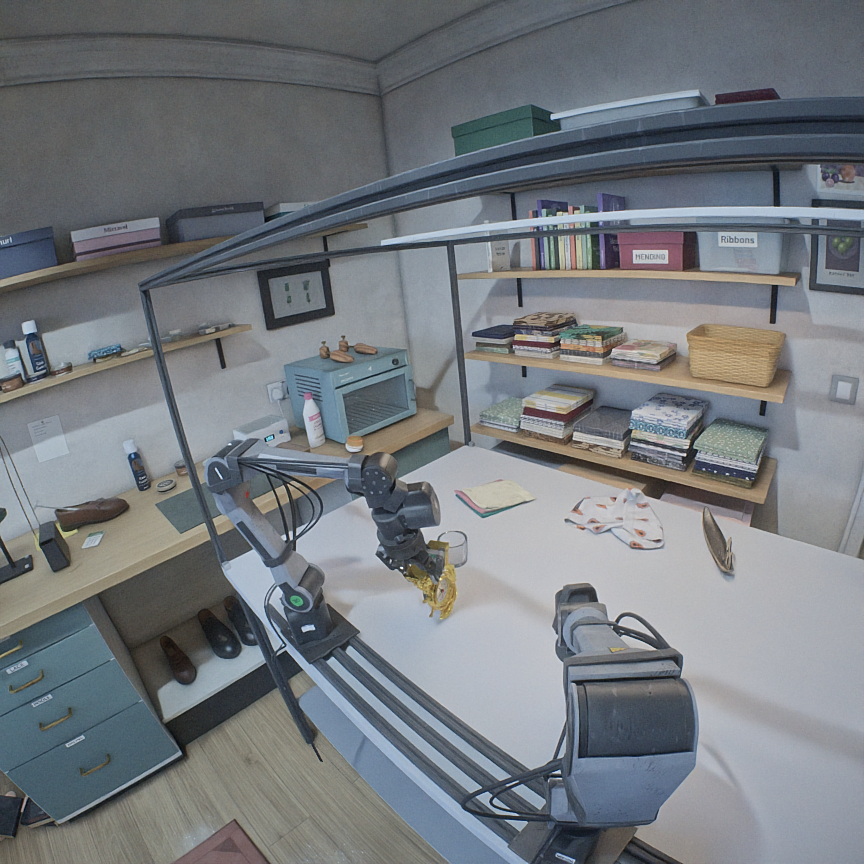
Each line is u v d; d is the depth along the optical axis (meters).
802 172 1.052
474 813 0.372
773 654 0.713
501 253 1.669
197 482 1.092
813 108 0.102
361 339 2.316
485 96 1.687
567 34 1.354
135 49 1.187
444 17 1.483
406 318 2.497
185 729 1.452
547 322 1.610
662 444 1.425
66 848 0.966
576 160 0.170
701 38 1.072
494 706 0.732
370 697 0.772
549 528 1.228
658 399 1.552
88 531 1.320
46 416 1.342
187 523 1.331
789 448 1.362
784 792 0.472
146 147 1.383
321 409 1.847
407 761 0.644
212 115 1.523
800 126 0.110
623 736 0.244
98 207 1.323
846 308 1.100
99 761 1.116
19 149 1.062
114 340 1.479
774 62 0.963
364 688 0.793
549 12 1.333
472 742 0.652
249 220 1.554
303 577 0.850
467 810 0.366
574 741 0.251
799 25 0.856
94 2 0.869
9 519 1.279
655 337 1.596
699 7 1.025
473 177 0.210
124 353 1.378
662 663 0.298
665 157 0.145
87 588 1.049
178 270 0.639
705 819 0.475
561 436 1.692
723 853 0.421
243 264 1.061
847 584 0.820
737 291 1.332
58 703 1.020
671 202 1.377
